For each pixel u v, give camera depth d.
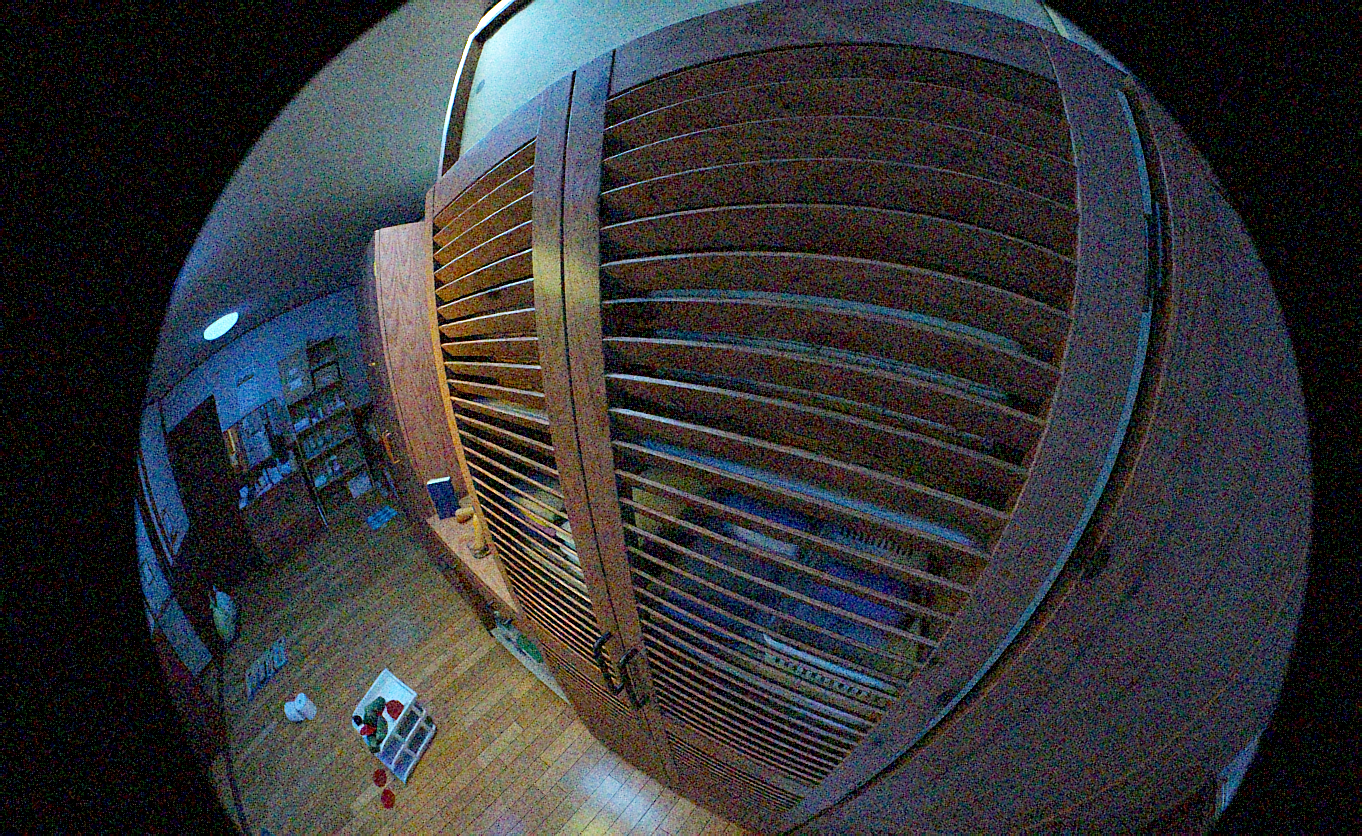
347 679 1.165
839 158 0.136
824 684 0.460
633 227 0.216
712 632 0.508
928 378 0.233
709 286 0.229
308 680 1.006
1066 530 0.160
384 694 1.027
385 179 0.604
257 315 0.836
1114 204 0.060
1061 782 0.230
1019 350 0.187
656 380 0.272
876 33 0.066
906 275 0.156
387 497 2.833
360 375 2.483
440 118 0.423
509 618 1.035
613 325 0.282
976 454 0.179
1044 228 0.103
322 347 1.902
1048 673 0.199
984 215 0.121
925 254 0.152
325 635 1.334
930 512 0.224
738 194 0.182
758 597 0.565
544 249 0.260
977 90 0.071
